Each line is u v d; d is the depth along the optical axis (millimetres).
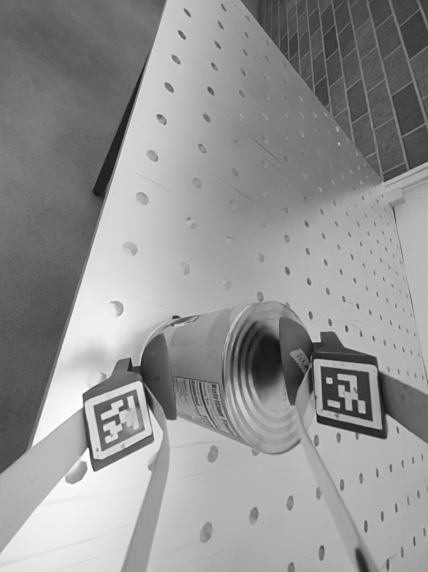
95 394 76
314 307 351
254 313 125
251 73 393
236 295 260
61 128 884
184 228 237
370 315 471
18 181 764
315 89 1312
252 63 403
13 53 840
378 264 565
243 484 214
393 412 68
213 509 192
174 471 180
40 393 682
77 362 158
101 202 914
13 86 817
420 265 669
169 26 292
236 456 216
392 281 601
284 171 387
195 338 133
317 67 1348
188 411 133
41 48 905
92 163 926
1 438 616
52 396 147
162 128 249
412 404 60
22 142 796
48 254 770
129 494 160
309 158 459
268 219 330
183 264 233
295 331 103
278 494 235
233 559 193
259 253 301
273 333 130
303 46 1510
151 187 224
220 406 106
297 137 447
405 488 398
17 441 633
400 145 867
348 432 333
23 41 870
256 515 217
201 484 191
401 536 357
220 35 360
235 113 338
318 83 1306
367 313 463
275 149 385
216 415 111
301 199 402
